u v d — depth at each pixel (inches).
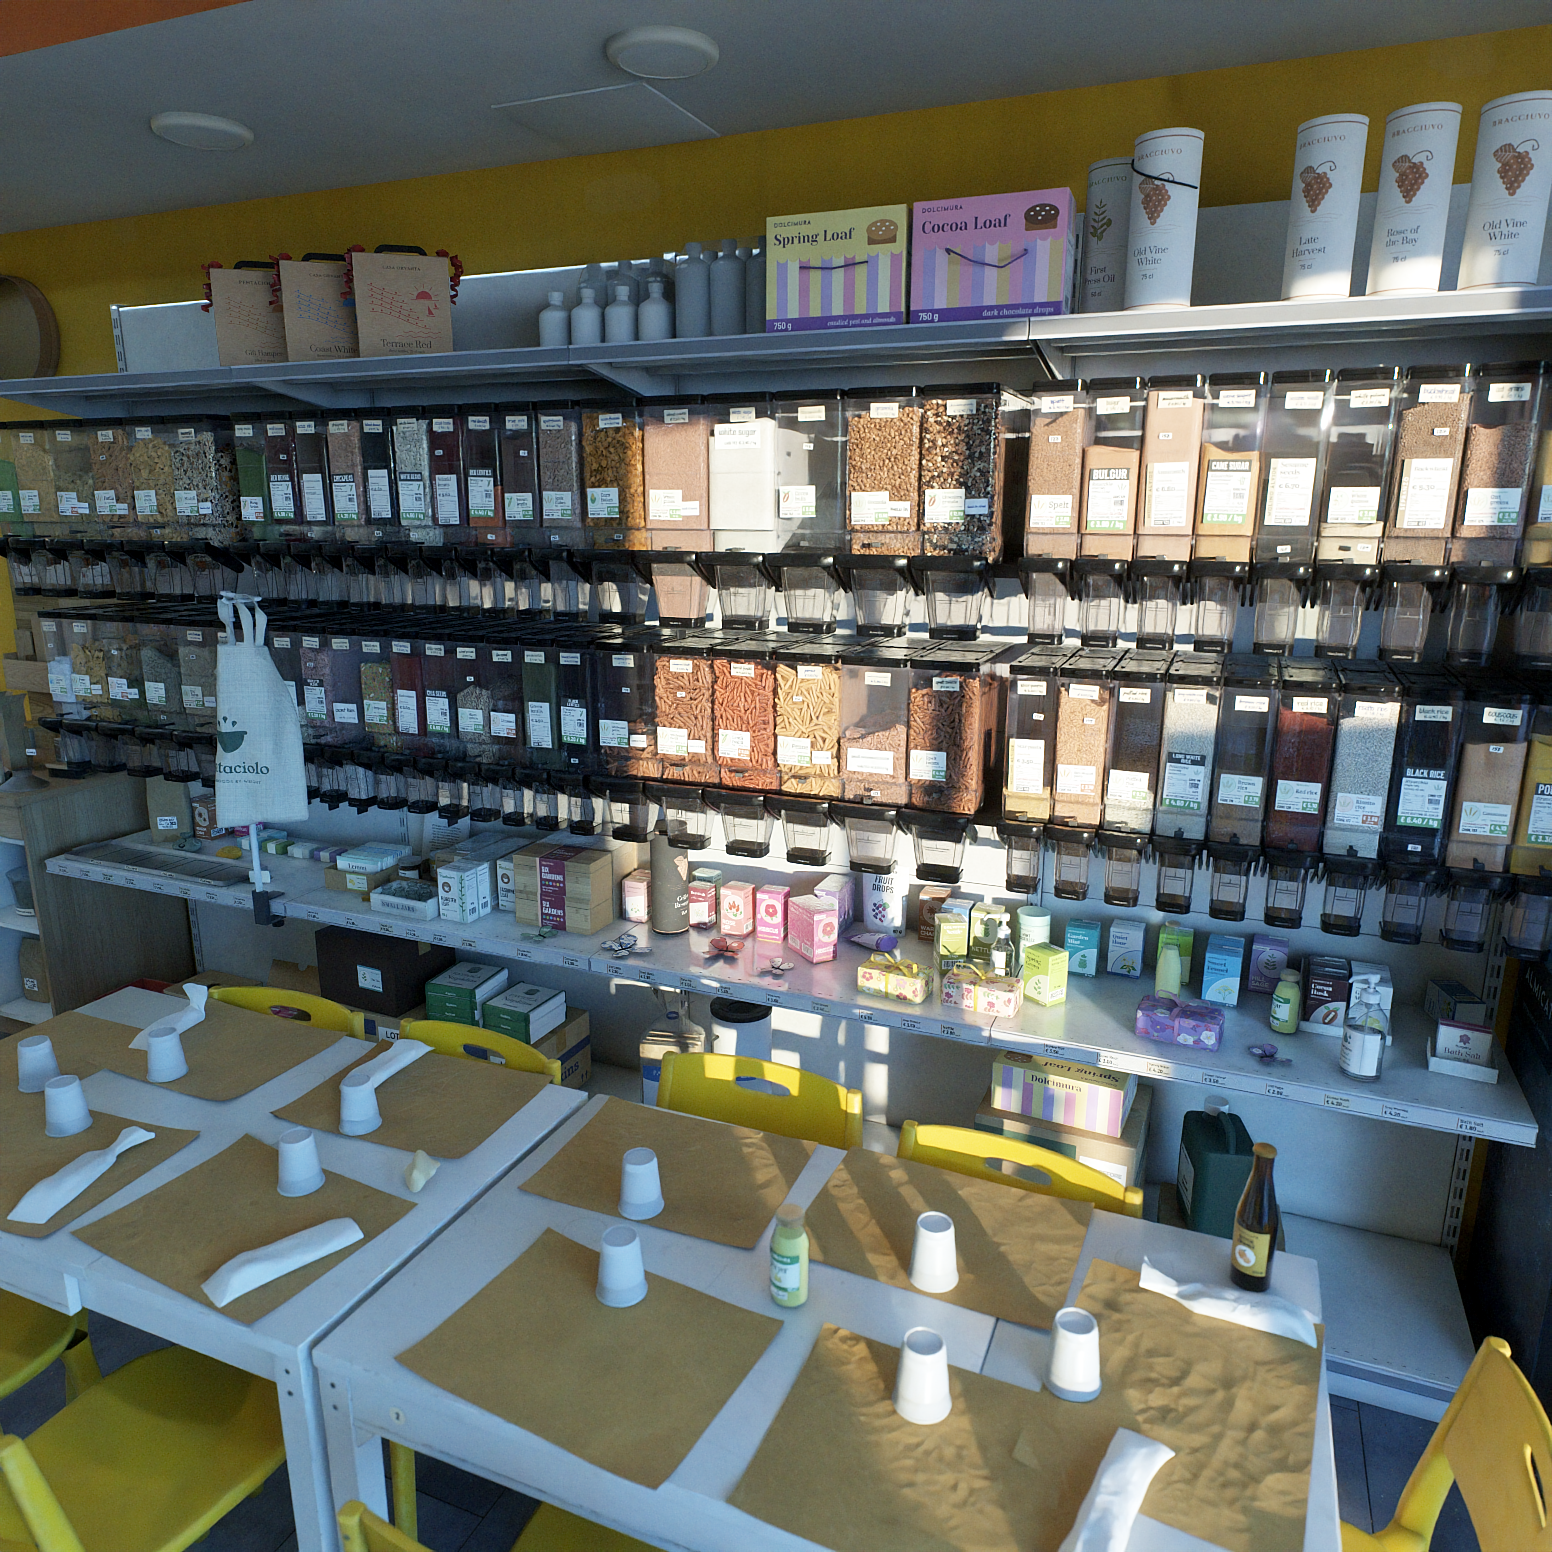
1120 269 84.74
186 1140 74.54
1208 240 92.44
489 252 121.17
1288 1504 47.66
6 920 146.90
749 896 113.86
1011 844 93.80
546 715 108.58
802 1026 124.37
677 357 92.38
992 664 107.18
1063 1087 98.30
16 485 126.86
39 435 154.11
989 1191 69.35
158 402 140.96
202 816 145.94
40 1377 93.28
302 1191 68.78
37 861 141.85
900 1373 52.24
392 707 116.59
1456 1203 101.41
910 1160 75.16
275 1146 74.18
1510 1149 93.44
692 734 103.10
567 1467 51.27
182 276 138.28
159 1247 64.00
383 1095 80.50
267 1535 79.03
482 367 99.71
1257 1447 50.54
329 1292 60.43
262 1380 70.02
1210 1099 97.83
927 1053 119.07
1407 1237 103.90
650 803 125.66
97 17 85.11
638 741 105.16
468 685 121.47
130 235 140.05
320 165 118.27
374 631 114.32
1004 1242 64.56
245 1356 59.98
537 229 118.39
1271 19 82.34
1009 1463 49.62
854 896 117.31
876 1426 51.60
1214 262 92.62
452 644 131.49
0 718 152.27
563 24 83.40
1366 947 99.74
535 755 111.86
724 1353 56.09
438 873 117.95
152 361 139.85
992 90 96.55
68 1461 64.09
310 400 120.11
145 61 90.51
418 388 125.48
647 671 116.48
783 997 101.47
